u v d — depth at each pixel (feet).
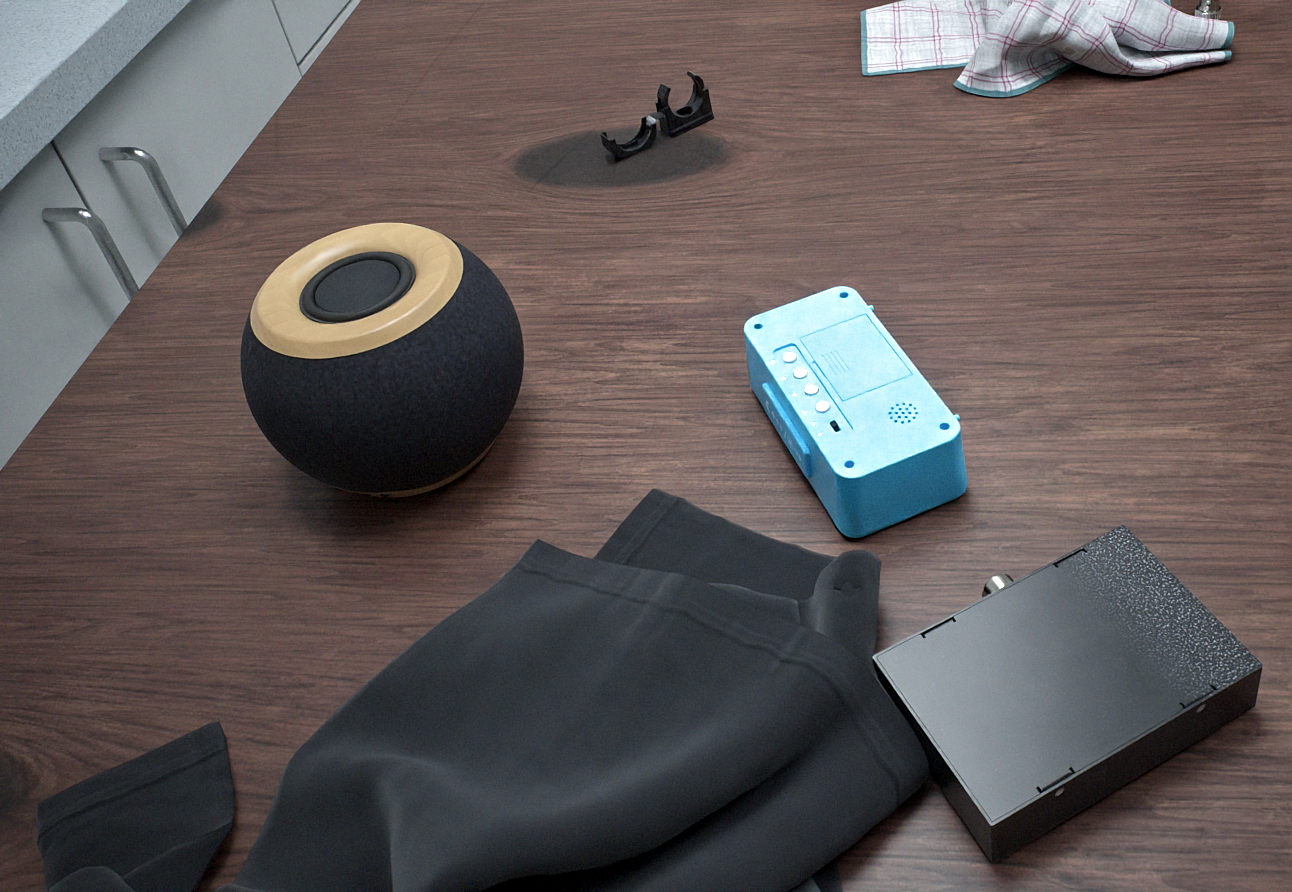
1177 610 1.812
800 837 1.632
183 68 3.847
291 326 2.076
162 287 2.841
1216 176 2.753
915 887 1.656
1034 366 2.366
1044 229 2.674
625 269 2.717
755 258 2.700
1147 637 1.784
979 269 2.596
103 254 3.340
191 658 2.055
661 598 1.913
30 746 1.959
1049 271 2.569
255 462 2.385
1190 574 1.981
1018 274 2.572
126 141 3.595
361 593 2.121
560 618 1.956
